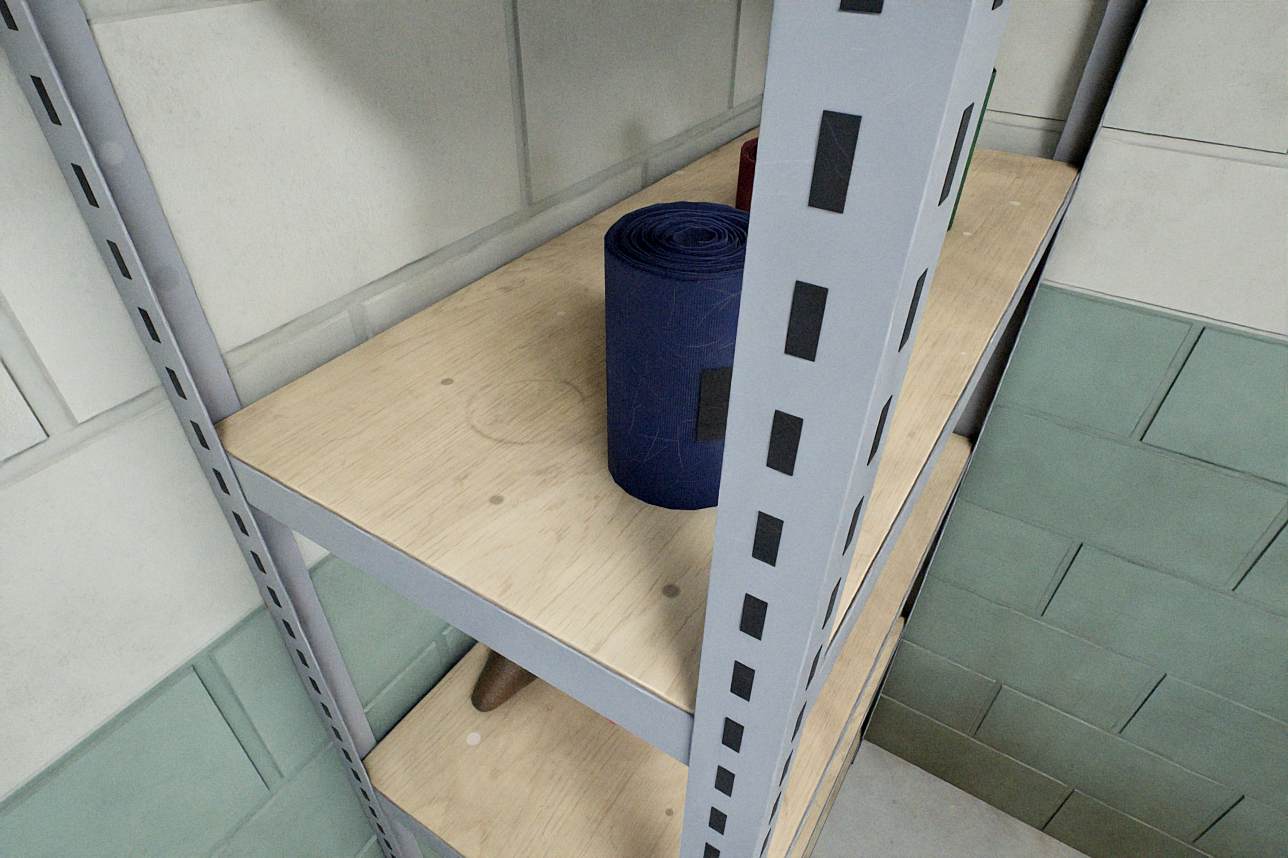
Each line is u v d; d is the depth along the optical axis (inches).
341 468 17.23
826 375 7.26
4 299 14.27
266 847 26.52
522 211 26.42
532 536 15.57
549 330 22.30
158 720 20.65
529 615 13.96
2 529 15.63
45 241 14.47
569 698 31.24
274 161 17.84
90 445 16.55
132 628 18.99
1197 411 39.25
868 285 6.53
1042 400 43.43
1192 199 34.59
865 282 6.53
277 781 26.01
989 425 46.07
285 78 17.37
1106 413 41.85
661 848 26.56
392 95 20.00
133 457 17.46
